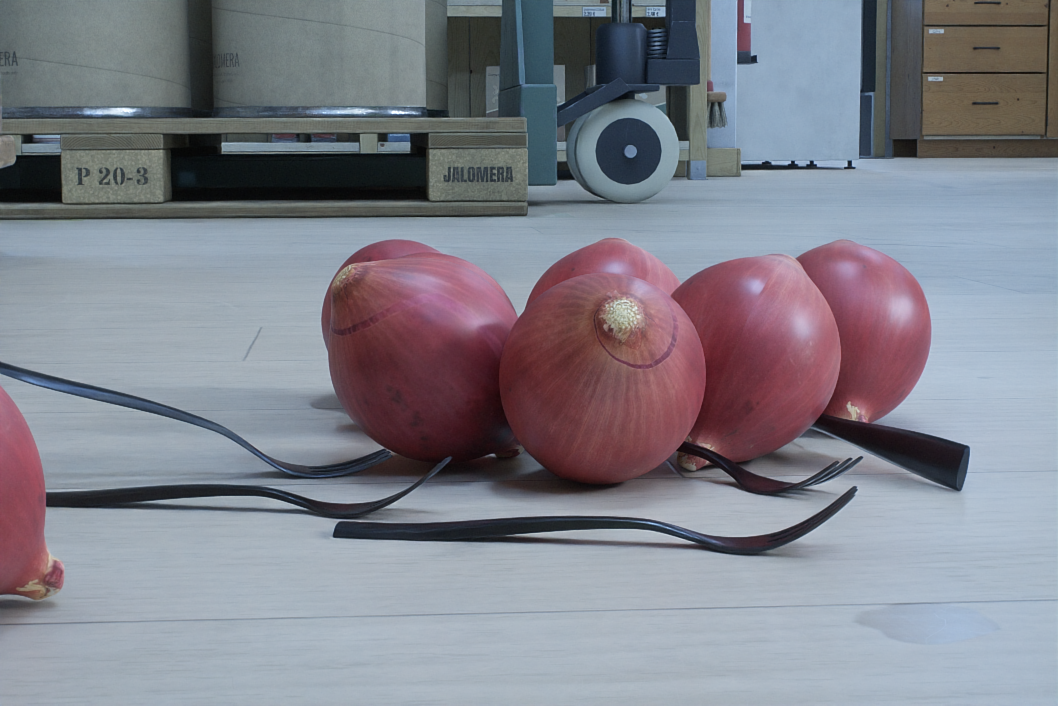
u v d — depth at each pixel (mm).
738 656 455
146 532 599
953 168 6695
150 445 767
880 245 2117
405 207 2883
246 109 2922
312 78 2889
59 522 615
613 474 660
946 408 863
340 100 2899
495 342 685
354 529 591
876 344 776
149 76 2900
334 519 618
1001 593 516
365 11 2900
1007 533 593
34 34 2839
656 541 583
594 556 563
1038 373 987
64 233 2438
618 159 3403
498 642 468
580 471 658
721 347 693
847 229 2471
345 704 417
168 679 437
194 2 3274
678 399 650
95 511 633
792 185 4571
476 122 2878
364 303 682
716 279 709
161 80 2919
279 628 482
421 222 2708
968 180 4998
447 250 2052
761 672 441
